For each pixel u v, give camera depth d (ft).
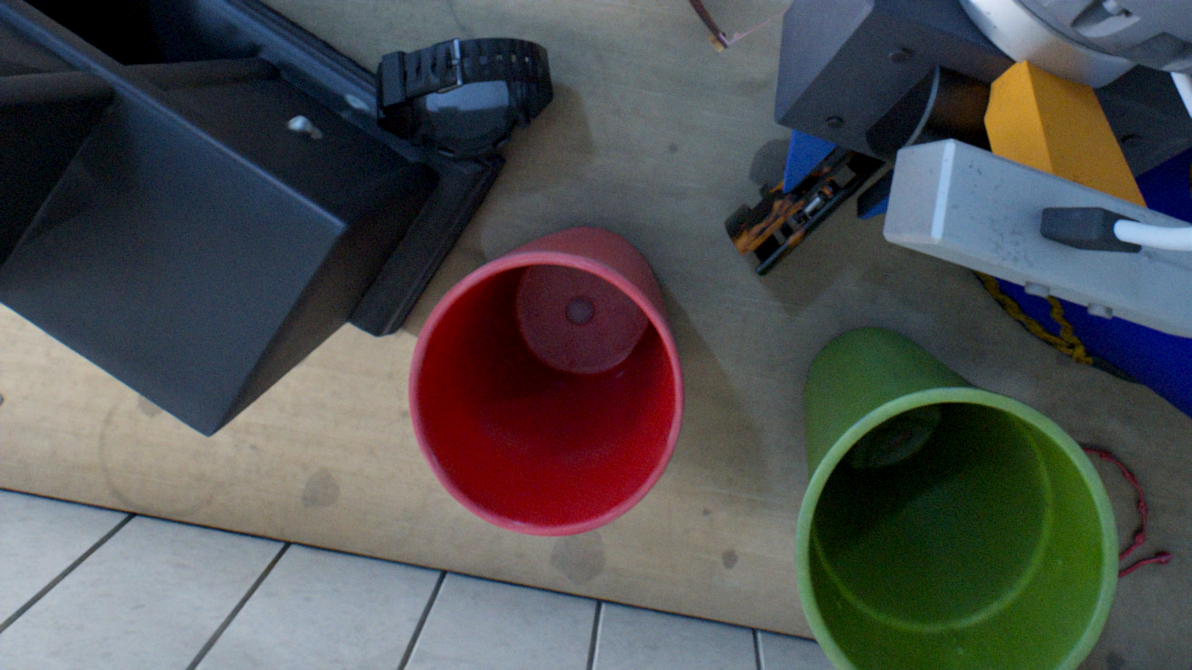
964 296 1.167
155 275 0.788
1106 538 0.800
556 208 1.168
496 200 1.167
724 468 1.154
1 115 0.666
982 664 0.832
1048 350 1.165
